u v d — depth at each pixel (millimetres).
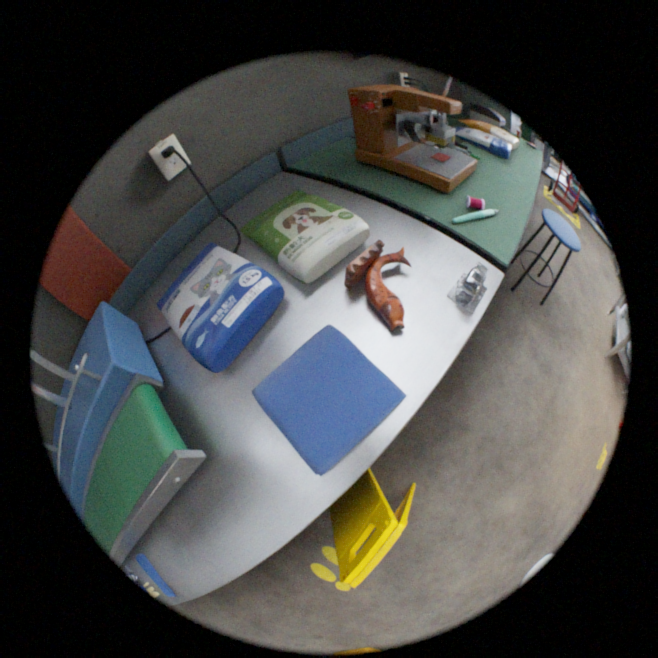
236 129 436
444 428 1028
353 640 594
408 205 477
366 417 330
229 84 268
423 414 1069
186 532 314
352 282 392
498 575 629
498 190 470
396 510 911
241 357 412
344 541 564
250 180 570
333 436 329
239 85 293
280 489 328
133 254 478
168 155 318
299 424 342
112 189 291
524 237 1302
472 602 577
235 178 530
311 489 322
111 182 272
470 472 930
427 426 1047
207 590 259
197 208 512
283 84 369
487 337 1129
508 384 1028
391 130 429
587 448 742
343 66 367
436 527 868
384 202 513
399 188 504
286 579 864
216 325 351
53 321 309
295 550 929
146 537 311
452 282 394
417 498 940
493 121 614
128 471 279
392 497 963
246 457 352
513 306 1155
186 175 448
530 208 435
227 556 292
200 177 486
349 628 664
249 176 557
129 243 446
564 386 934
